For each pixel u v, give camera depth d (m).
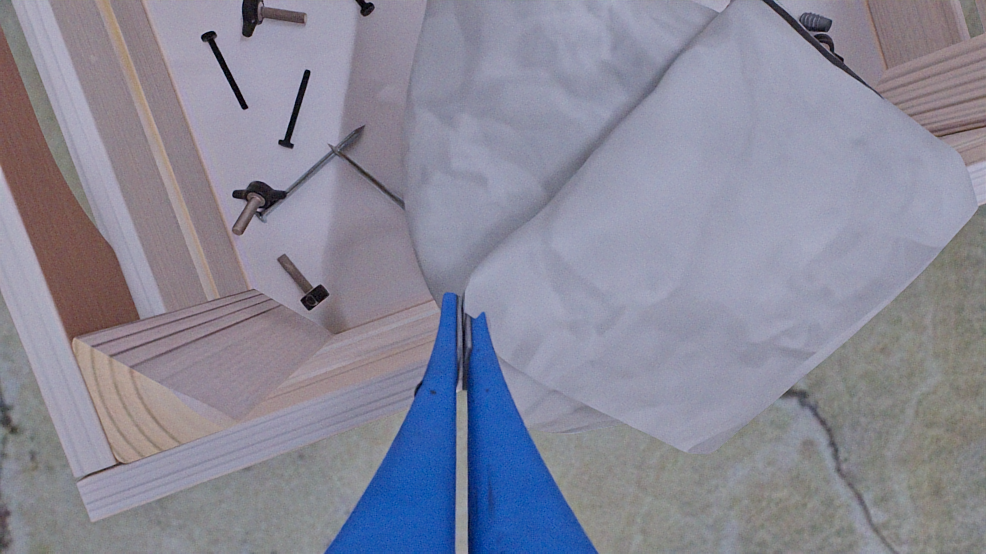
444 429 0.128
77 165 0.257
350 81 0.375
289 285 0.378
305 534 0.389
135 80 0.322
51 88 0.255
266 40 0.371
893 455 0.407
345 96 0.375
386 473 0.115
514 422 0.132
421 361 0.199
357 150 0.377
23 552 0.380
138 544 0.383
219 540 0.386
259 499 0.386
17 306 0.192
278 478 0.386
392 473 0.115
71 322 0.198
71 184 0.372
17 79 0.214
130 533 0.383
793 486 0.405
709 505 0.402
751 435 0.402
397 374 0.199
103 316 0.216
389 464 0.118
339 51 0.374
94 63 0.275
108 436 0.195
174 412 0.196
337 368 0.242
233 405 0.209
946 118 0.312
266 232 0.376
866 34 0.391
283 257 0.358
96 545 0.382
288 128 0.368
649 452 0.398
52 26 0.254
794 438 0.403
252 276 0.376
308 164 0.375
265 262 0.376
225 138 0.372
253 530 0.387
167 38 0.368
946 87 0.325
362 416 0.199
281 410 0.198
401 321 0.335
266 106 0.373
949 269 0.404
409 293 0.382
